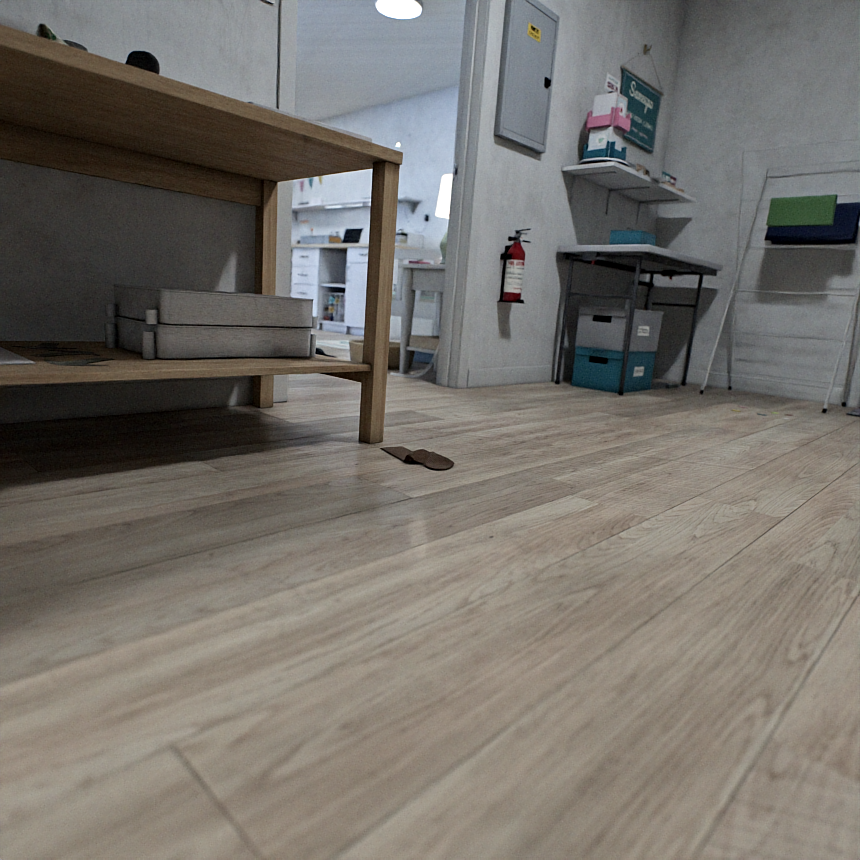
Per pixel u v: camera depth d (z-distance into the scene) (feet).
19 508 3.353
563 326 10.740
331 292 21.564
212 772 1.635
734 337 12.230
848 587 3.140
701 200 12.415
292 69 6.405
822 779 1.780
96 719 1.798
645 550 3.431
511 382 10.385
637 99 11.468
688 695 2.131
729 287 12.205
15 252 5.011
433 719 1.909
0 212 4.887
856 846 1.556
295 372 4.742
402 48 16.449
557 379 10.932
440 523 3.609
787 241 11.079
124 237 5.584
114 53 5.242
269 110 4.104
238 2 5.908
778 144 11.371
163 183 5.539
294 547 3.115
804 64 10.967
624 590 2.909
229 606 2.493
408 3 13.694
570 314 11.370
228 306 4.820
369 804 1.570
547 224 10.288
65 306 5.349
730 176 11.995
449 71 17.825
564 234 10.712
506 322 9.998
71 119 4.381
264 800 1.558
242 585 2.677
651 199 12.126
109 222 5.470
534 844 1.490
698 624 2.637
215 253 6.232
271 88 6.318
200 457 4.604
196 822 1.479
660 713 2.022
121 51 5.277
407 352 10.735
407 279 10.430
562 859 1.455
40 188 5.049
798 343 11.458
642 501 4.344
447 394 8.722
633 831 1.550
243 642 2.245
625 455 5.747
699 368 12.766
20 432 4.918
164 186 5.550
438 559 3.100
